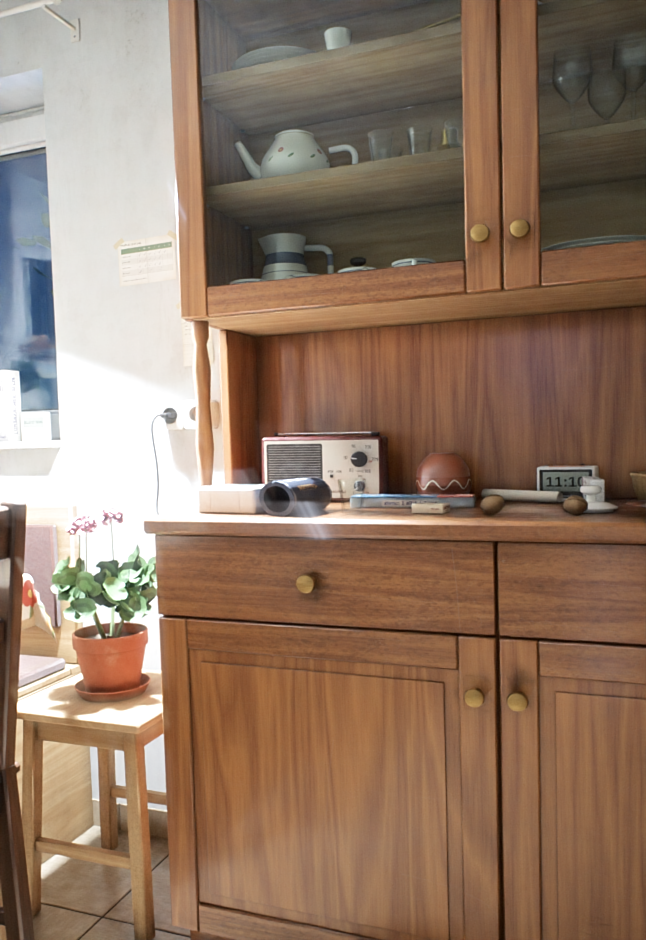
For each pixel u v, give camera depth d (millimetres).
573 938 1147
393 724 1223
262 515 1312
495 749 1166
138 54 1766
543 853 1158
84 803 1920
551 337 1480
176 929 1529
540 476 1426
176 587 1341
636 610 1083
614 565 1089
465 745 1182
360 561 1221
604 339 1448
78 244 1858
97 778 1947
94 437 1880
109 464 1870
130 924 1549
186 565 1331
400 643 1207
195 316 1426
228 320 1459
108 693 1557
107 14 1787
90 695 1564
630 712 1097
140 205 1791
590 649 1108
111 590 1547
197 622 1332
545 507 1315
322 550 1242
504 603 1146
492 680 1160
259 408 1704
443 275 1261
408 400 1586
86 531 1563
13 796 1260
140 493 1845
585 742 1122
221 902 1361
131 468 1849
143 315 1808
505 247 1224
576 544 1105
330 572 1240
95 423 1876
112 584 1557
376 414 1612
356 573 1224
